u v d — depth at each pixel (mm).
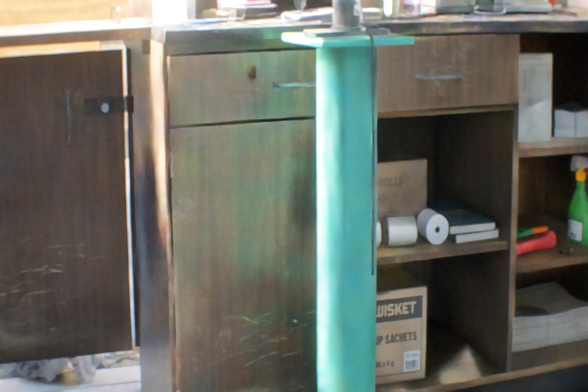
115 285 3044
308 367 2714
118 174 3003
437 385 2871
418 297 2884
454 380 2901
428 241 2918
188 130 2528
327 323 2348
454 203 3155
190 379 2615
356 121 2265
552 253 3026
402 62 2682
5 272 2934
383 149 3162
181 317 2586
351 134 2267
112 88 2964
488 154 2987
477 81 2758
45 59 2891
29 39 2555
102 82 2952
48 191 2944
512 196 2863
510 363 2937
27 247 2945
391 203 2992
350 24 2271
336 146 2276
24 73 2877
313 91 2616
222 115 2550
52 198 2950
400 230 2843
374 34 2289
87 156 2967
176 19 2708
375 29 2304
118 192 3010
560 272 3418
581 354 3044
